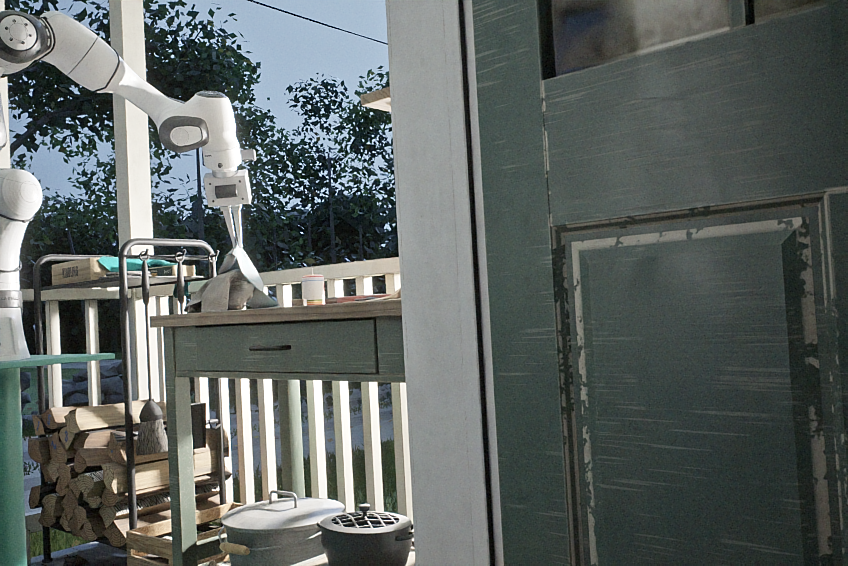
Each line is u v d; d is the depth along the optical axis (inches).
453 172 48.52
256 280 81.24
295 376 66.38
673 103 37.96
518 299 43.84
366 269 85.49
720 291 36.76
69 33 67.01
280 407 89.32
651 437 39.04
